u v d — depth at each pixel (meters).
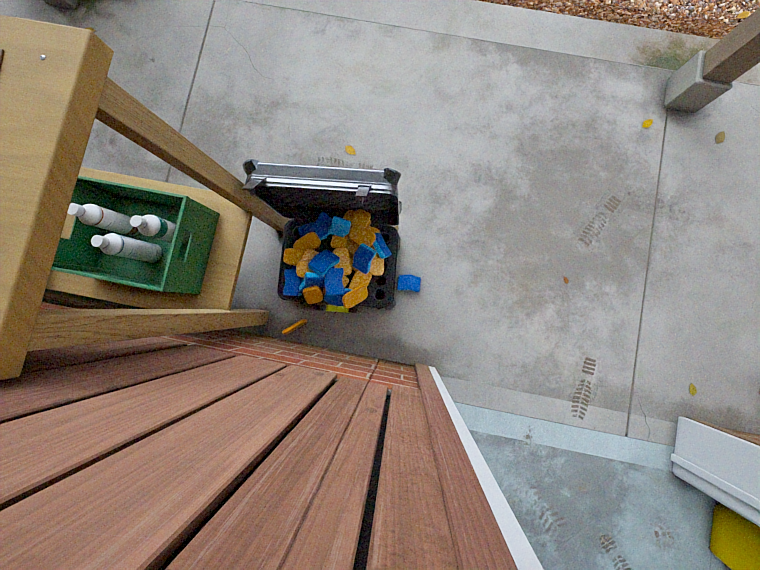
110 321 0.602
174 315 0.769
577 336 1.283
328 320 1.307
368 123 1.380
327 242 1.189
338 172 0.865
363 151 1.369
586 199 1.333
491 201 1.339
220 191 0.887
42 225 0.440
